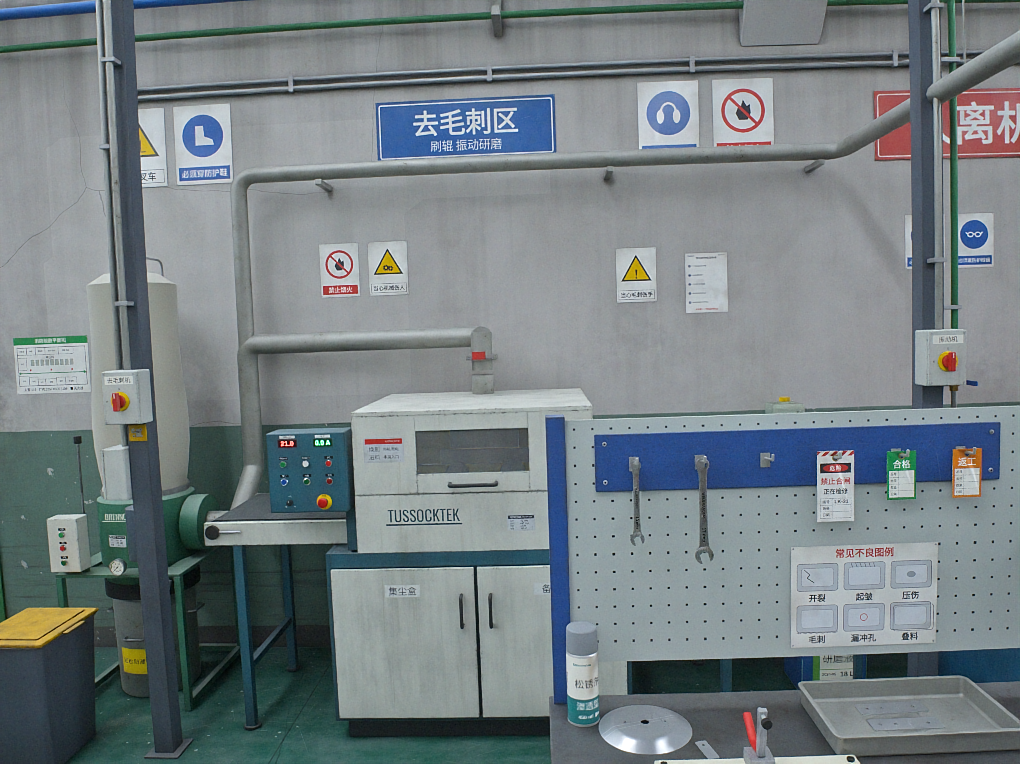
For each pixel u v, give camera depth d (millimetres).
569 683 1478
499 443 3475
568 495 1538
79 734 2926
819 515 1487
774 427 1512
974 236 3614
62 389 3842
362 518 2890
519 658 2889
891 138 3592
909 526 1516
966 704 1472
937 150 2568
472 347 3471
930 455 1497
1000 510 1507
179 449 3410
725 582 1539
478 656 2934
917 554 1518
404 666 2909
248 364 3609
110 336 3234
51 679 2750
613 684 2883
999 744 1306
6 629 2808
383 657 2910
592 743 1408
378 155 3693
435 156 3683
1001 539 1511
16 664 2696
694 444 1513
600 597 1551
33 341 3829
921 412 1499
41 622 2876
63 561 3146
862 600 1529
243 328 3603
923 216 2632
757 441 1508
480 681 2941
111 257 2780
